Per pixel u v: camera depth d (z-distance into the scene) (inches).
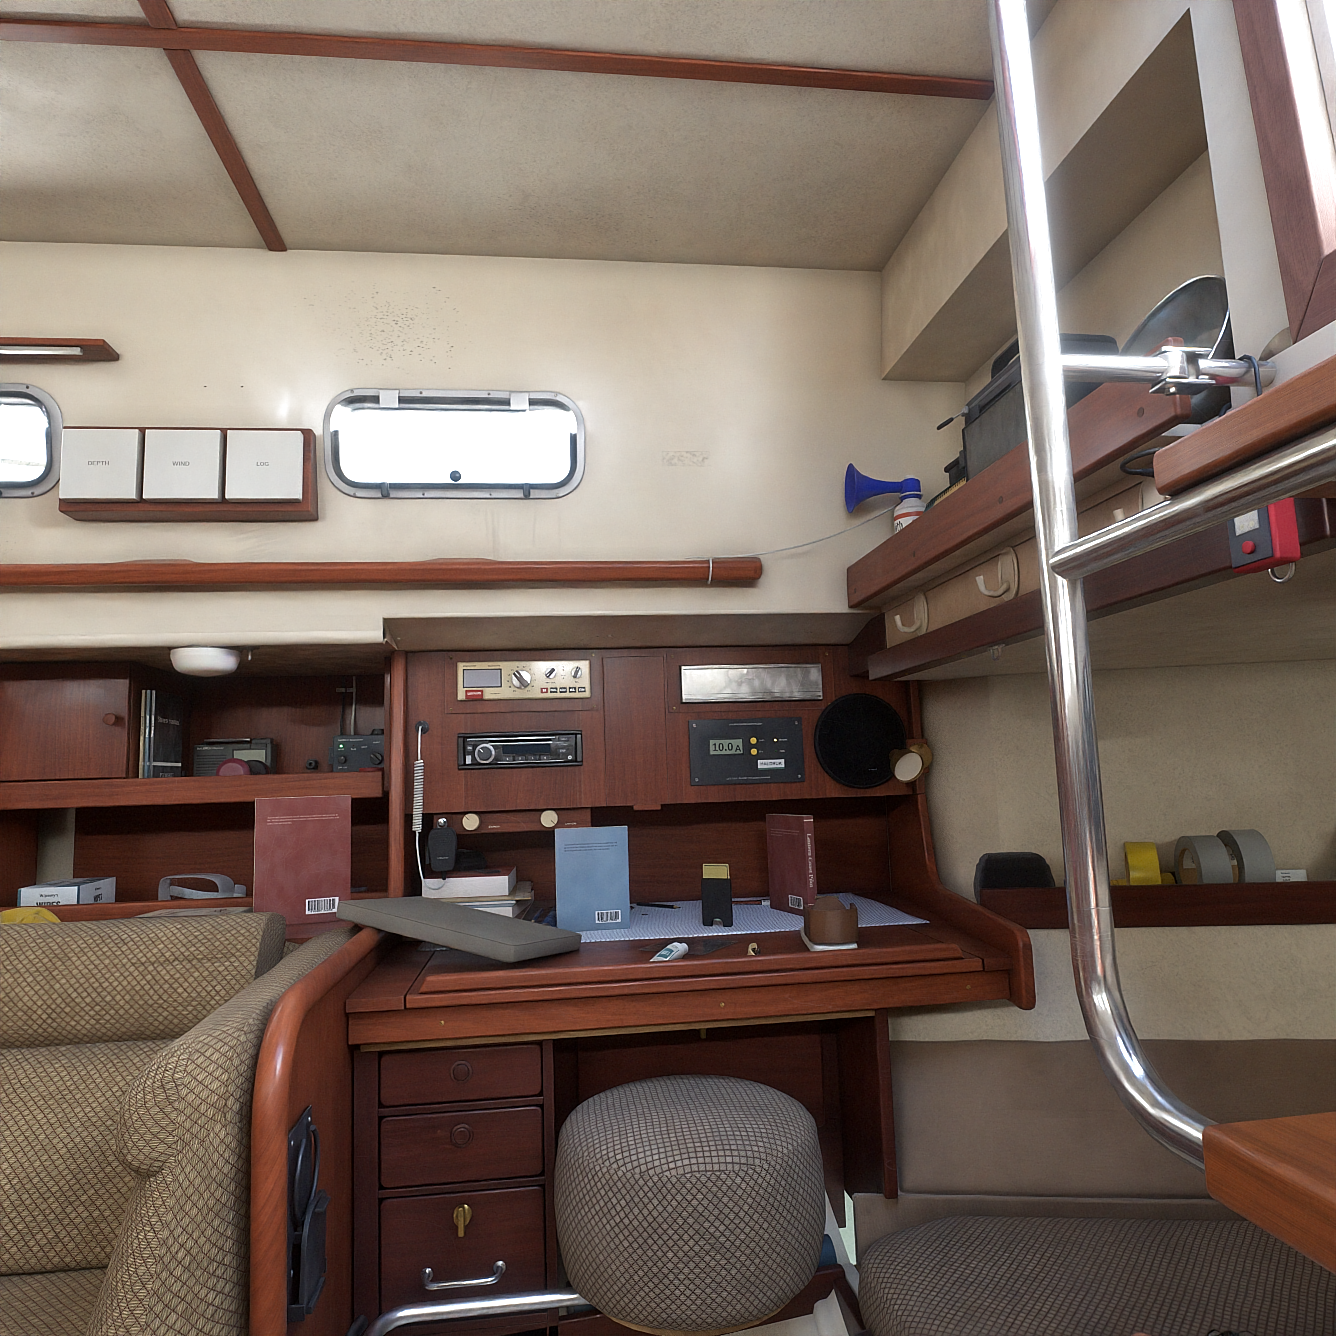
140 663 74.29
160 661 74.13
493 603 66.68
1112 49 40.36
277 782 72.86
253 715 85.36
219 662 65.24
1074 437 39.50
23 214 58.04
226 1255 35.90
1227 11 33.47
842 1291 51.42
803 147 54.70
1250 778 69.65
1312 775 69.04
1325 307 28.70
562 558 67.12
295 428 62.90
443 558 65.41
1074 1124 54.70
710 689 75.46
